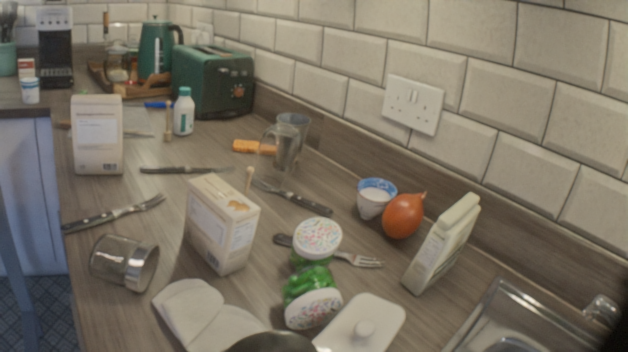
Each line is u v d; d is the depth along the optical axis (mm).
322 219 403
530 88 229
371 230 429
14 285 869
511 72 273
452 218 244
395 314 194
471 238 281
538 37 215
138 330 305
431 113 439
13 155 1149
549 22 190
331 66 733
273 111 953
